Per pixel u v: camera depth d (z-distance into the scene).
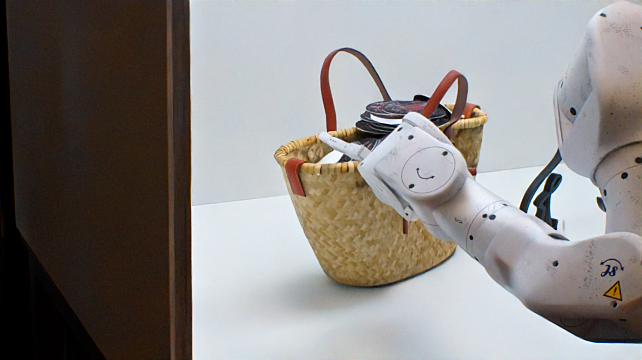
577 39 2.800
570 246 1.678
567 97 1.819
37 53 2.232
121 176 1.882
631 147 1.704
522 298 1.699
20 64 2.346
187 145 1.702
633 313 1.625
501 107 2.783
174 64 1.669
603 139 1.713
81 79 2.013
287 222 2.548
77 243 2.129
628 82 1.717
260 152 2.632
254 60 2.579
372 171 1.895
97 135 1.968
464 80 2.266
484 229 1.781
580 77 1.786
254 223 2.541
